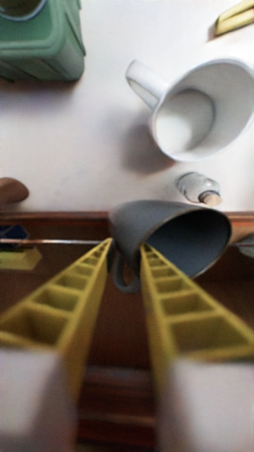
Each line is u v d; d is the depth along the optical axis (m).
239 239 0.304
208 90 0.142
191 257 0.135
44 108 0.179
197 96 0.153
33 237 0.343
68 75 0.144
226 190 0.240
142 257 0.082
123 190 0.253
